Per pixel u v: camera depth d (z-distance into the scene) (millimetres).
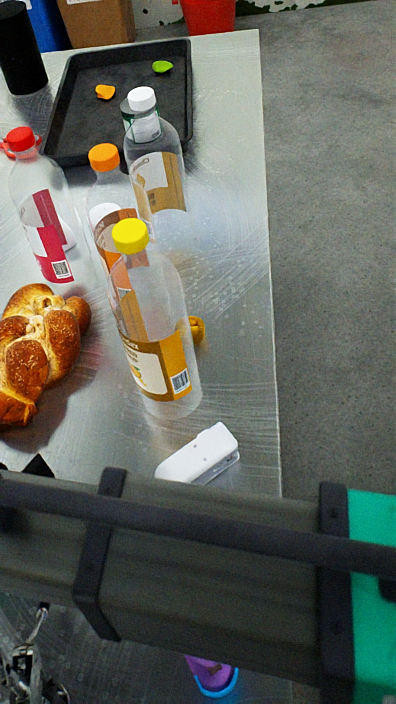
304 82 2683
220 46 1442
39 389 761
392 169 2147
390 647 302
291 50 2918
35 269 989
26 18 1357
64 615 605
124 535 374
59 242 840
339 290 1796
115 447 728
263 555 351
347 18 3050
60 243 842
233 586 342
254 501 374
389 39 2817
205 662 509
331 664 301
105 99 1354
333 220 2016
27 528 397
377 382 1555
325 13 3137
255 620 328
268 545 323
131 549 368
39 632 598
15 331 809
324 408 1530
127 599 348
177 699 538
